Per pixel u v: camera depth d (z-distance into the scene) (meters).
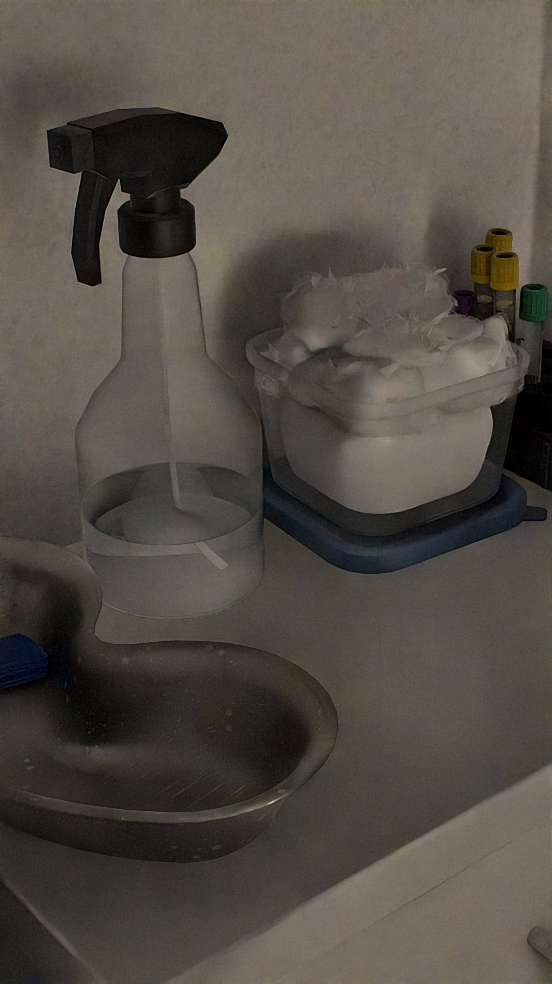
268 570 0.838
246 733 0.684
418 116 0.952
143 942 0.601
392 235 0.973
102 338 0.866
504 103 0.993
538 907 0.739
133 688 0.692
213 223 0.885
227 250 0.898
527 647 0.770
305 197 0.920
